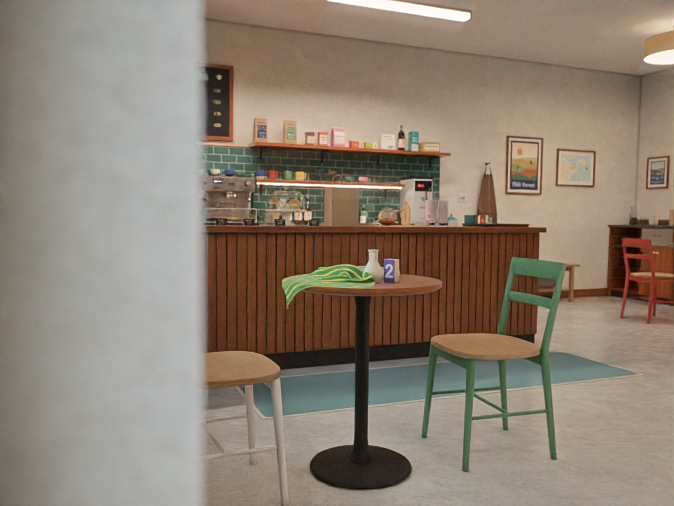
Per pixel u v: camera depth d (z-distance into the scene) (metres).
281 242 3.770
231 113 5.843
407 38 6.283
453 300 4.287
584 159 7.535
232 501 2.065
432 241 4.181
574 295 7.611
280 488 2.037
